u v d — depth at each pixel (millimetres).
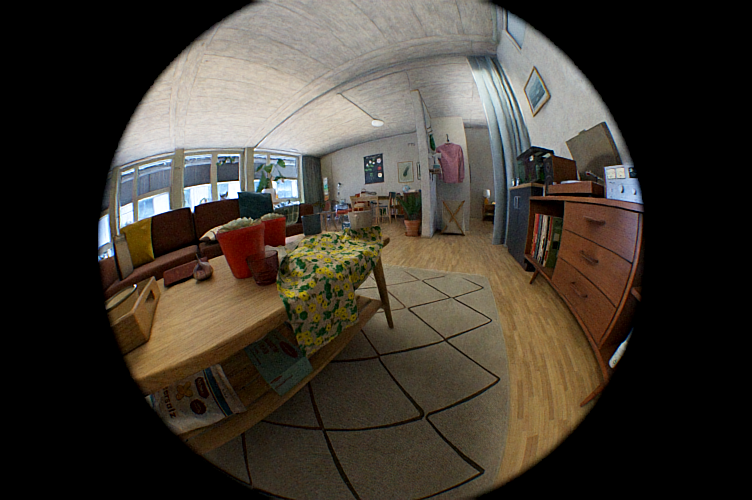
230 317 149
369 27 663
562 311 428
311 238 454
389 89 2246
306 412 276
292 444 158
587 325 145
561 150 532
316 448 164
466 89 1834
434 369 422
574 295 269
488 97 1117
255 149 3989
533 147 704
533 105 633
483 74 961
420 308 775
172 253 584
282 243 495
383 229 3217
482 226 3136
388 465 124
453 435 177
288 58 1004
